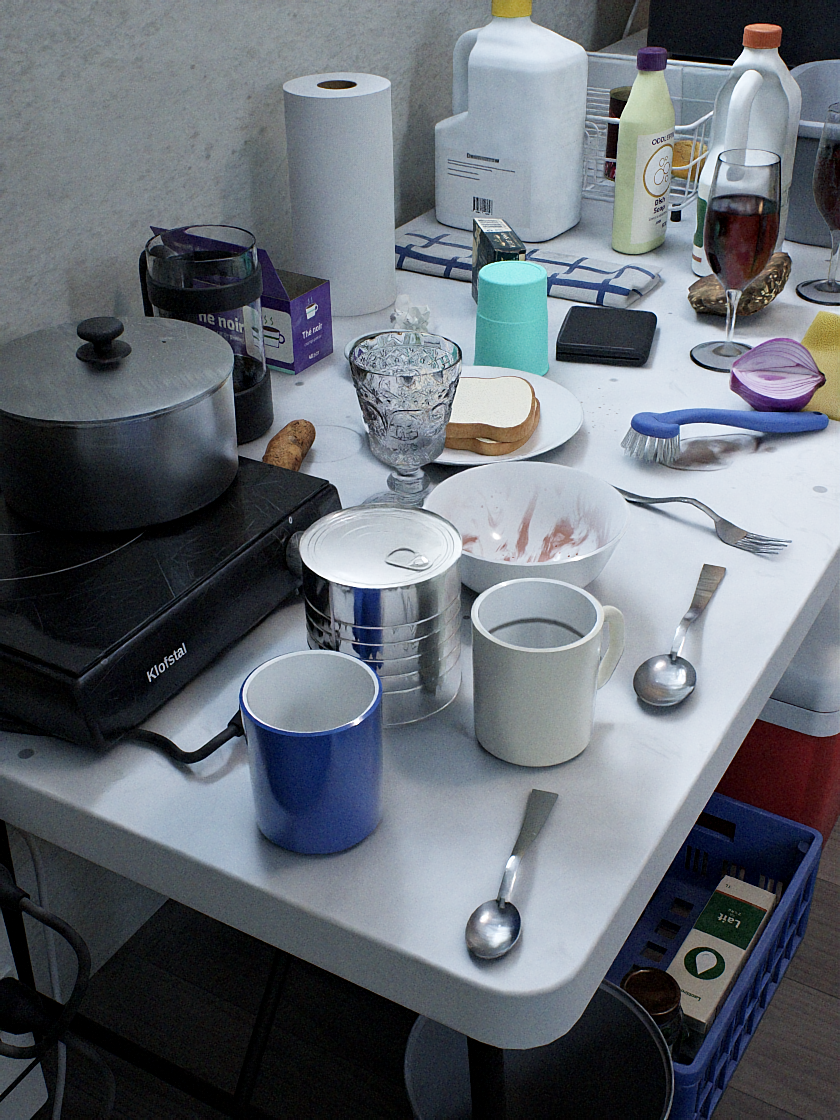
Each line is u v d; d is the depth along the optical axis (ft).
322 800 2.472
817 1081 4.954
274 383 4.359
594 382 4.324
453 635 2.859
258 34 4.796
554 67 5.098
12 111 3.925
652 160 5.121
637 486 3.746
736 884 5.425
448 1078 4.386
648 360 4.461
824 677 5.186
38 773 2.775
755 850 5.444
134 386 3.072
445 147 5.456
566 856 2.550
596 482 3.347
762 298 4.588
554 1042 4.451
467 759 2.789
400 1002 2.436
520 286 4.176
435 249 5.310
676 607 3.243
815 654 5.288
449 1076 4.387
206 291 3.716
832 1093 4.910
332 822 2.507
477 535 3.406
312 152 4.538
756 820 5.368
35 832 2.818
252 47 4.786
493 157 5.341
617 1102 4.385
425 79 5.848
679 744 2.818
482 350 4.331
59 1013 4.183
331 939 2.453
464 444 3.890
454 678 2.924
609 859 2.541
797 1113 4.843
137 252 4.544
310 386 4.335
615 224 5.285
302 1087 4.970
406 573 2.742
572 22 6.945
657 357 4.480
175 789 2.727
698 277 5.094
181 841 2.601
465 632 3.171
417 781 2.735
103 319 3.184
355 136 4.503
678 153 5.802
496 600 2.788
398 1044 5.122
